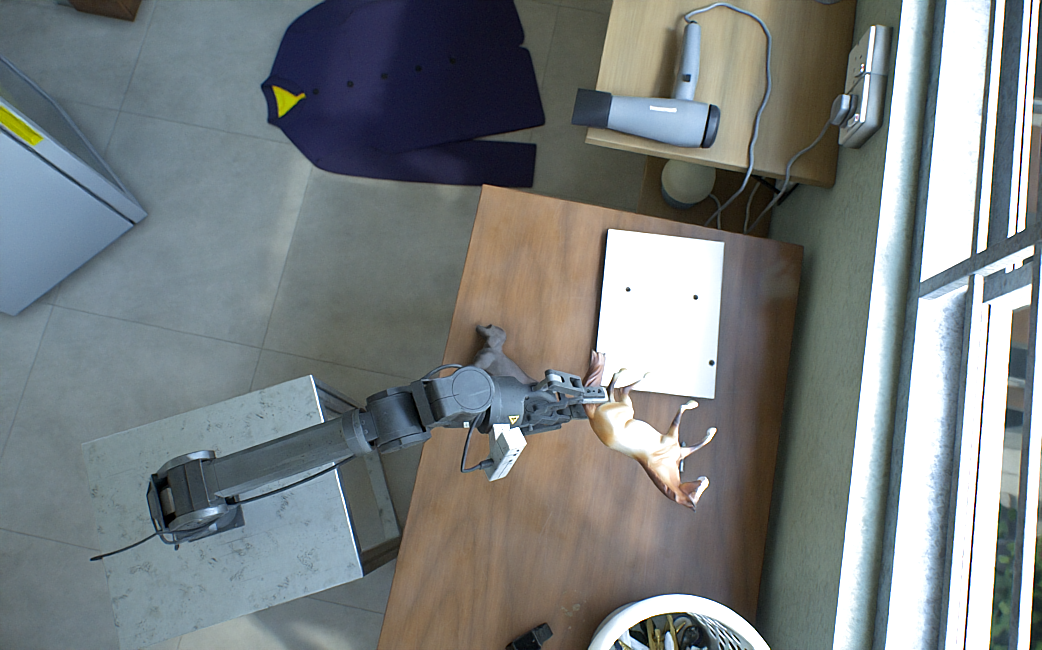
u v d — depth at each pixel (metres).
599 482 1.328
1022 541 0.777
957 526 0.899
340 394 1.653
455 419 0.950
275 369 2.124
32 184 1.808
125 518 1.365
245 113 2.293
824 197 1.425
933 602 1.003
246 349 2.137
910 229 1.151
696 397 1.352
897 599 1.004
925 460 1.043
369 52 2.326
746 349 1.377
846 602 1.037
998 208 1.104
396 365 2.124
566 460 1.337
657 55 1.439
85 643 1.973
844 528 1.063
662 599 1.041
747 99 1.418
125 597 1.336
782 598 1.236
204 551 1.351
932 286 1.058
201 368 2.127
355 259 2.192
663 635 1.252
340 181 2.244
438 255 2.192
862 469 1.075
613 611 1.263
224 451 1.389
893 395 1.097
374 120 2.280
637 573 1.295
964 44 1.178
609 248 1.403
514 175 2.236
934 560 1.014
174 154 2.266
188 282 2.181
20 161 1.729
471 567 1.299
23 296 2.107
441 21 2.347
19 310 2.142
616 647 1.251
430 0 2.360
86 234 2.087
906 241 1.147
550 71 2.316
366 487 2.053
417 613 1.284
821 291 1.341
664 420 1.350
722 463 1.333
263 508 1.367
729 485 1.325
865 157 1.262
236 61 2.331
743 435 1.343
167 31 2.355
